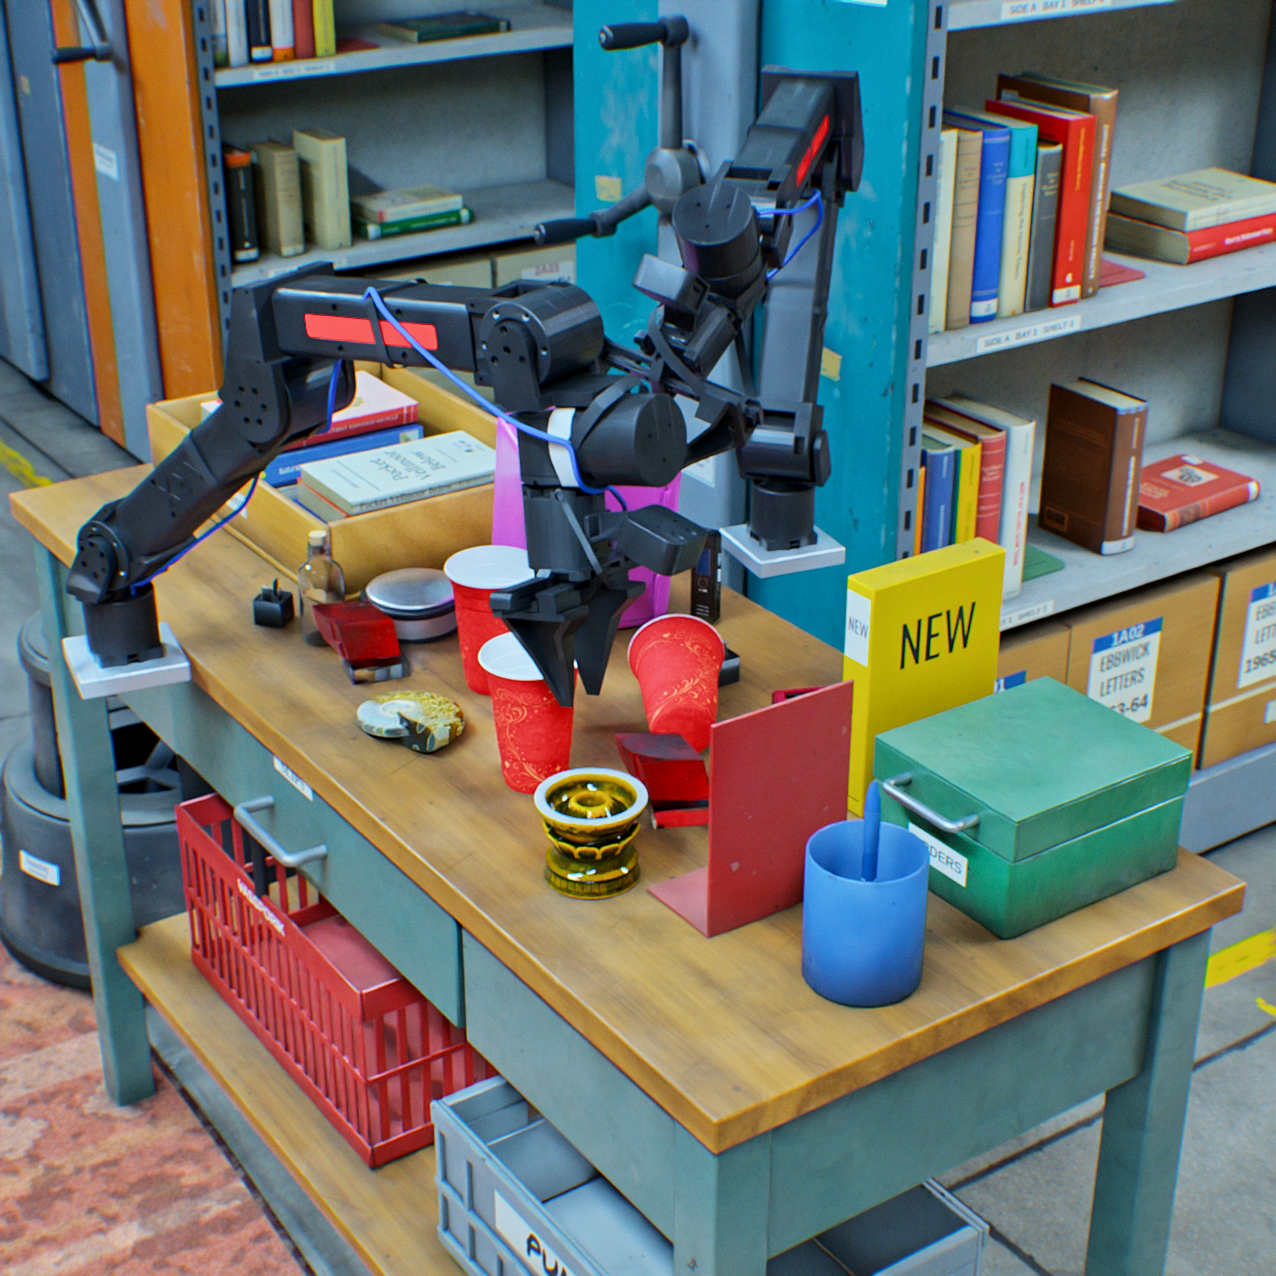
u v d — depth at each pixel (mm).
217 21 3684
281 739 1709
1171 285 2515
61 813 2618
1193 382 3060
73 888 2629
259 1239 2271
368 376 2253
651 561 1391
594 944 1439
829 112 1860
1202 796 2911
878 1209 1841
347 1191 2018
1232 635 2841
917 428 2333
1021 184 2330
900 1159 1434
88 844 2317
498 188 4422
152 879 2616
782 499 1981
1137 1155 1599
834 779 1458
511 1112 1918
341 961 2355
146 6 3710
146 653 1786
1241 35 2852
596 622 1484
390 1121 2104
